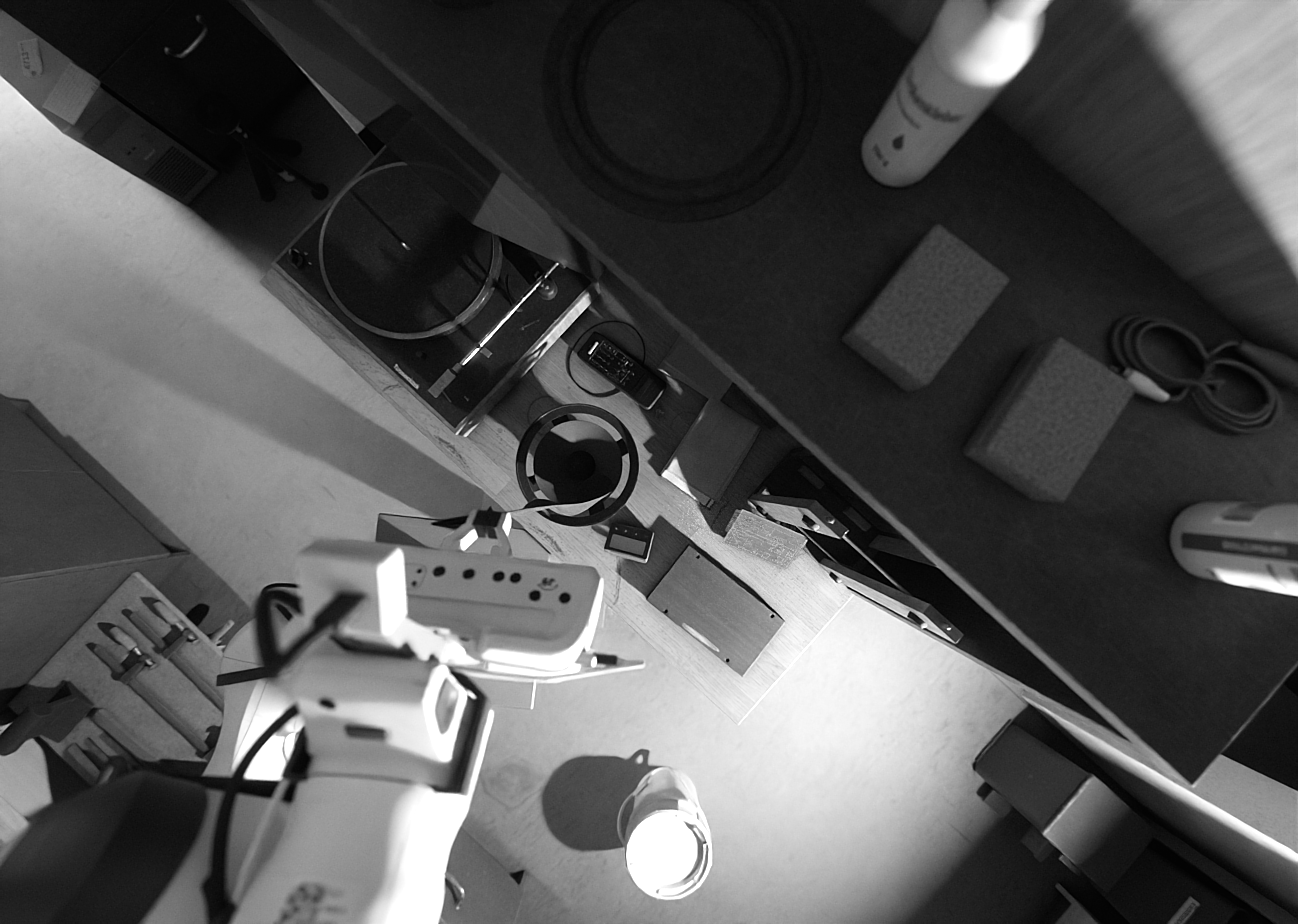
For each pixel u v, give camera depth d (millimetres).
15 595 1205
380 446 1641
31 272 1658
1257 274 298
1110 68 273
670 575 837
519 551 903
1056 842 1297
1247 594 320
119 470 1635
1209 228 297
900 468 322
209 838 237
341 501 1634
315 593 194
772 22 328
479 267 784
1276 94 237
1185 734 317
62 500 1416
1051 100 304
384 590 194
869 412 323
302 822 223
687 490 856
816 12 333
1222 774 1085
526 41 332
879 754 1611
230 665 517
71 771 1484
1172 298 327
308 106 1683
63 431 1639
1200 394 316
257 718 501
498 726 1609
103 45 1229
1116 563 320
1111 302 327
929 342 299
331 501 1634
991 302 301
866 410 323
